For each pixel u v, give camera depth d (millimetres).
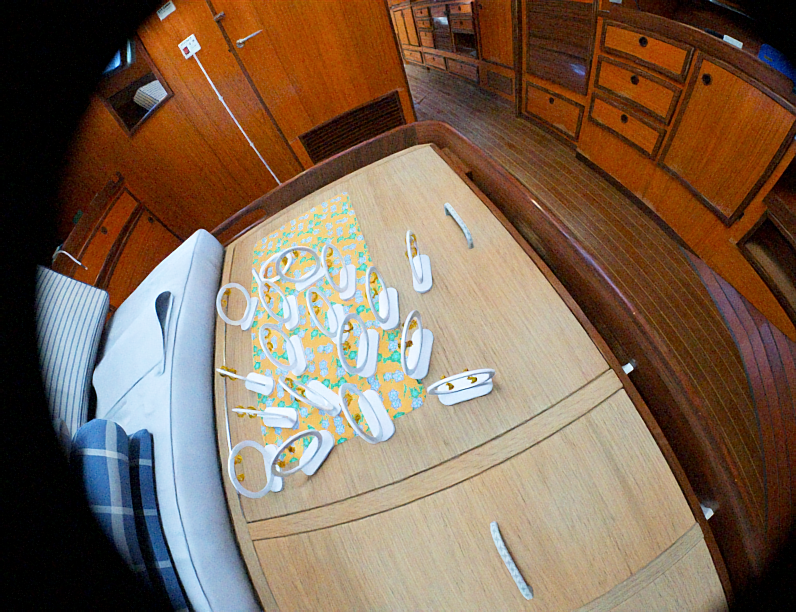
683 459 269
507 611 202
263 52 647
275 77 762
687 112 568
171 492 215
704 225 741
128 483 161
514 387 353
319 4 602
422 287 447
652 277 872
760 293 582
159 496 204
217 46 547
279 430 363
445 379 279
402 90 1125
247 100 825
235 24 482
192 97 649
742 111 381
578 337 371
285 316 464
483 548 255
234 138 928
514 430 325
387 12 759
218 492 295
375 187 626
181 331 382
